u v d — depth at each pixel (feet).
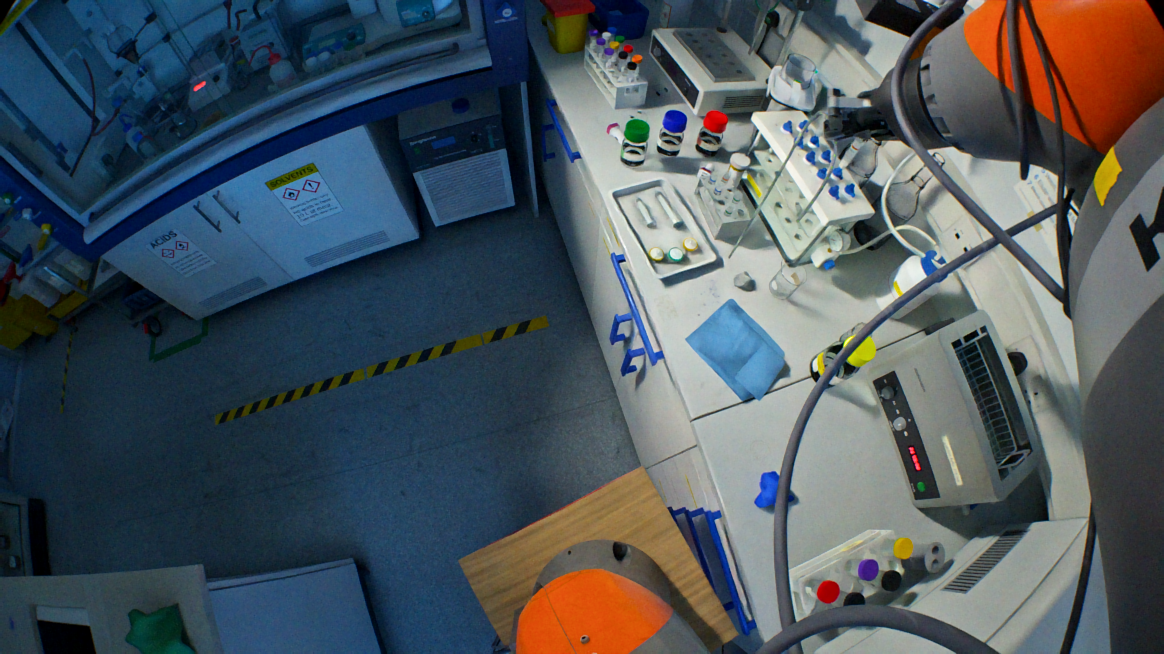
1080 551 1.043
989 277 1.963
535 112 4.954
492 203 5.906
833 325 2.561
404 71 3.232
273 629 2.491
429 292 5.842
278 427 5.111
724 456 2.271
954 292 2.432
